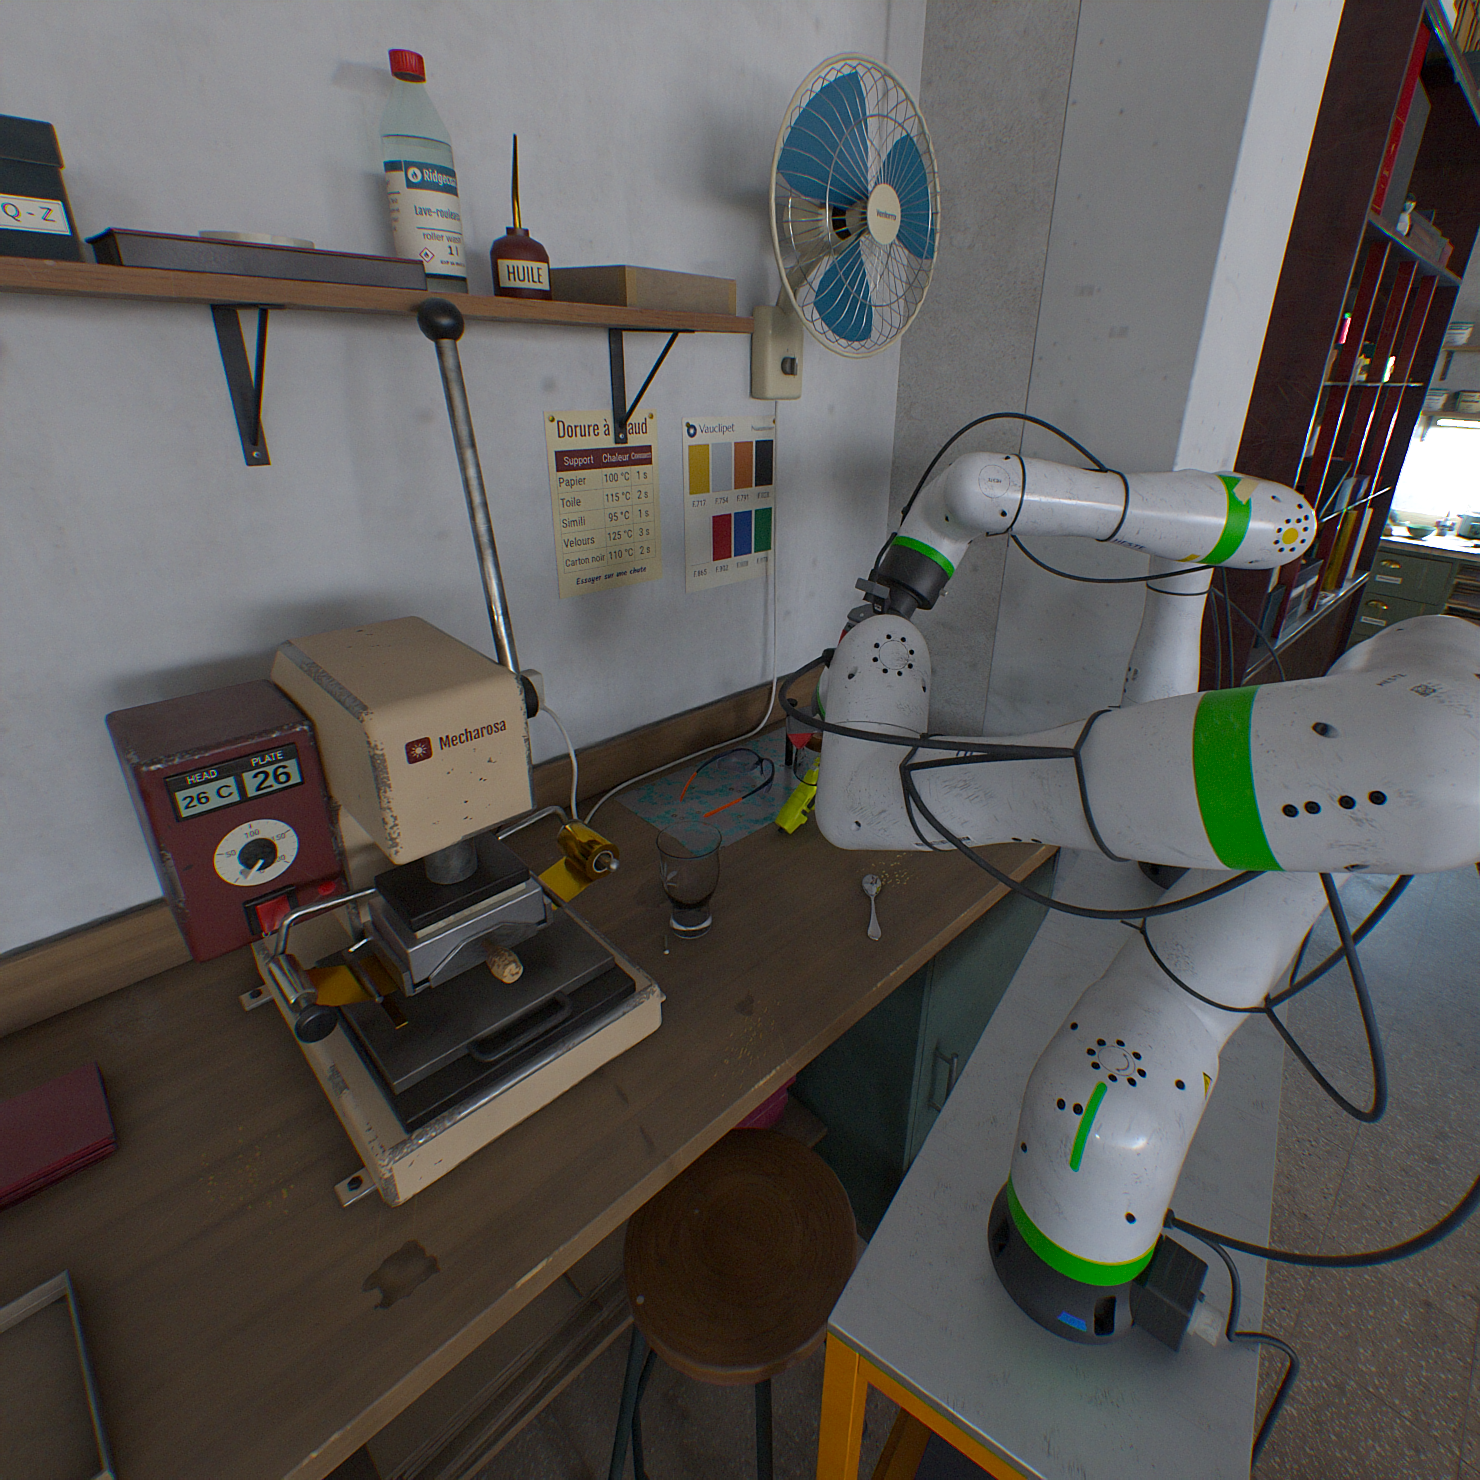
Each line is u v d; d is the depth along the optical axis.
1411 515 4.494
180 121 0.826
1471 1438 1.312
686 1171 1.077
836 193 1.231
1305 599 2.673
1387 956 2.393
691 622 1.545
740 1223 1.018
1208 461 1.550
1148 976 0.774
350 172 0.944
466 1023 0.826
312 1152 0.799
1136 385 1.439
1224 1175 0.850
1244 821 0.491
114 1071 0.876
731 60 1.263
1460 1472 1.270
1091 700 1.659
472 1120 0.783
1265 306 1.533
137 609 0.916
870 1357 0.689
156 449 0.887
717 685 1.648
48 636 0.866
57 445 0.828
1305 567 2.547
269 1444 0.589
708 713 1.603
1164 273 1.362
